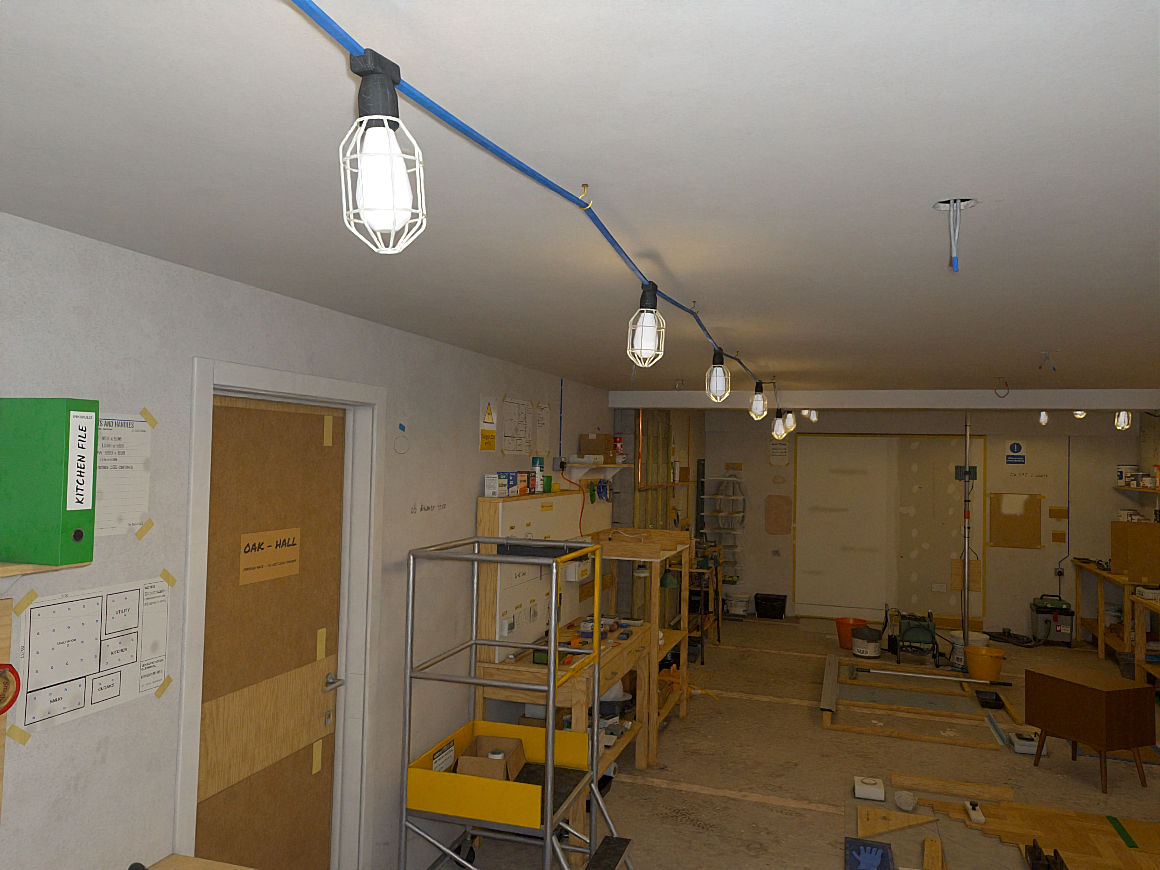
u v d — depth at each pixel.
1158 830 4.423
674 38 1.002
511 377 4.530
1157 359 3.856
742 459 10.417
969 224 1.752
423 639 3.635
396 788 3.441
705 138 1.309
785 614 10.203
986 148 1.333
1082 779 5.150
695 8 0.936
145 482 2.196
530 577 4.447
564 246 1.996
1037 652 8.595
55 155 1.467
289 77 1.133
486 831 3.823
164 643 2.266
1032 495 9.430
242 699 2.724
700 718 6.101
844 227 1.788
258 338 2.605
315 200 1.680
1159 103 1.166
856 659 8.053
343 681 3.135
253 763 2.780
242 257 2.196
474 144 1.355
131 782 2.180
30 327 1.897
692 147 1.347
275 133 1.332
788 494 10.235
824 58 1.045
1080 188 1.518
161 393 2.248
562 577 4.941
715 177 1.487
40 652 1.926
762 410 4.390
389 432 3.344
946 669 7.767
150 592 2.219
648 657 5.096
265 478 2.805
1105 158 1.371
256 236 1.976
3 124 1.335
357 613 3.211
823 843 4.175
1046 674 5.259
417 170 0.906
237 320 2.517
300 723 3.011
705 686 6.957
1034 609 8.970
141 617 2.193
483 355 4.183
